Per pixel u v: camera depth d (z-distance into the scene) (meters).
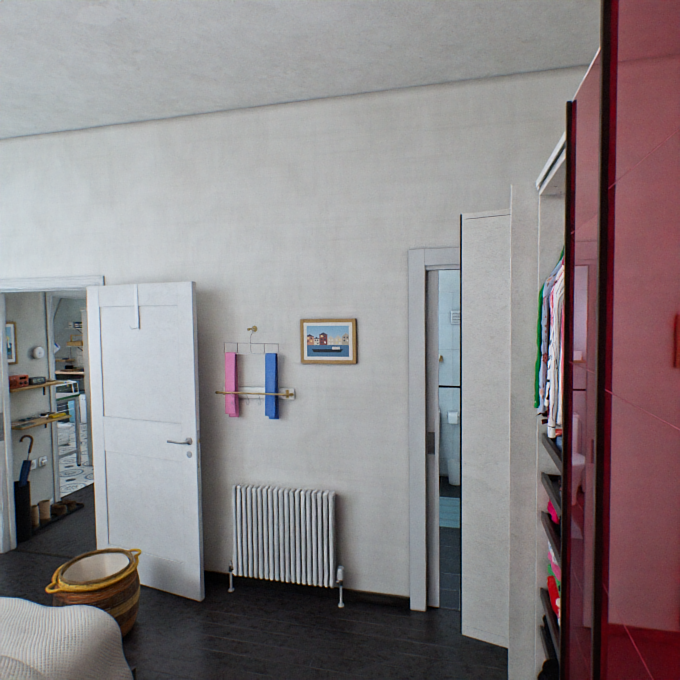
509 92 2.691
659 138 0.591
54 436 4.730
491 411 2.564
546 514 1.983
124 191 3.323
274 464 3.160
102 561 2.968
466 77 2.709
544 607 1.930
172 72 2.611
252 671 2.473
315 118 2.968
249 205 3.105
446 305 5.273
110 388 3.311
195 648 2.649
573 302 1.222
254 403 3.171
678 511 0.539
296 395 3.097
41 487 4.593
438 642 2.672
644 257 0.639
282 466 3.147
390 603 3.008
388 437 2.965
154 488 3.193
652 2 0.613
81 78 2.665
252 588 3.223
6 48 2.360
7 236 3.586
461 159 2.773
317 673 2.454
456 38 2.322
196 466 3.024
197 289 3.228
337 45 2.369
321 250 3.004
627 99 0.705
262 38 2.301
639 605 0.657
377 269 2.925
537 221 1.981
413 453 2.915
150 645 2.678
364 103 2.890
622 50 0.727
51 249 3.496
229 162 3.122
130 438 3.246
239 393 3.099
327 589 3.105
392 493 2.978
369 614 2.929
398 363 2.925
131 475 3.273
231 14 2.115
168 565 3.166
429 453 2.941
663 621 0.579
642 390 0.646
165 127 3.221
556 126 2.643
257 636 2.741
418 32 2.269
